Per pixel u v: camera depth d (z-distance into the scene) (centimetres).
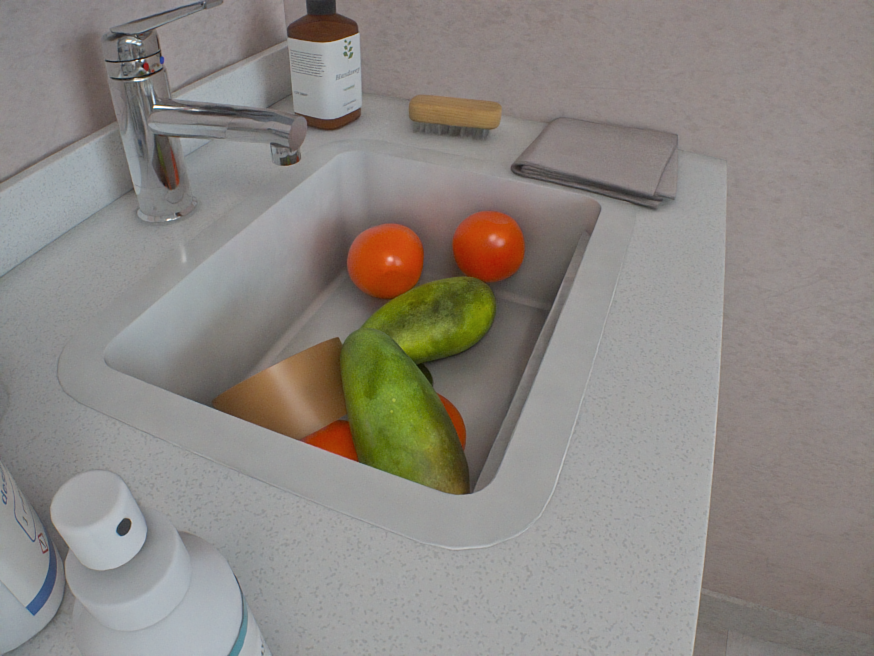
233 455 31.2
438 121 62.2
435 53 67.9
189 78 60.0
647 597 26.1
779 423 79.9
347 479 30.4
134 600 12.5
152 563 13.2
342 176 60.9
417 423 34.8
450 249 62.5
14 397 33.7
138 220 49.4
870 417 73.9
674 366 37.8
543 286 60.8
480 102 62.6
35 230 44.7
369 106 70.2
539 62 64.3
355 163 61.0
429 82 70.3
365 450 35.5
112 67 40.9
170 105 43.1
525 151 58.2
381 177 61.1
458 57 67.2
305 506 29.3
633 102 63.2
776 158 60.8
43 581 22.8
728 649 107.1
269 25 69.4
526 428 33.4
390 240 52.7
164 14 38.1
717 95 59.5
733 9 54.1
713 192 56.5
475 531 28.4
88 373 35.3
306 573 26.6
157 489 29.5
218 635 14.3
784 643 106.5
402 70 70.6
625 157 58.5
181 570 13.7
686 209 53.6
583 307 41.8
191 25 57.9
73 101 47.7
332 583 26.3
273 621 24.8
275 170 56.8
